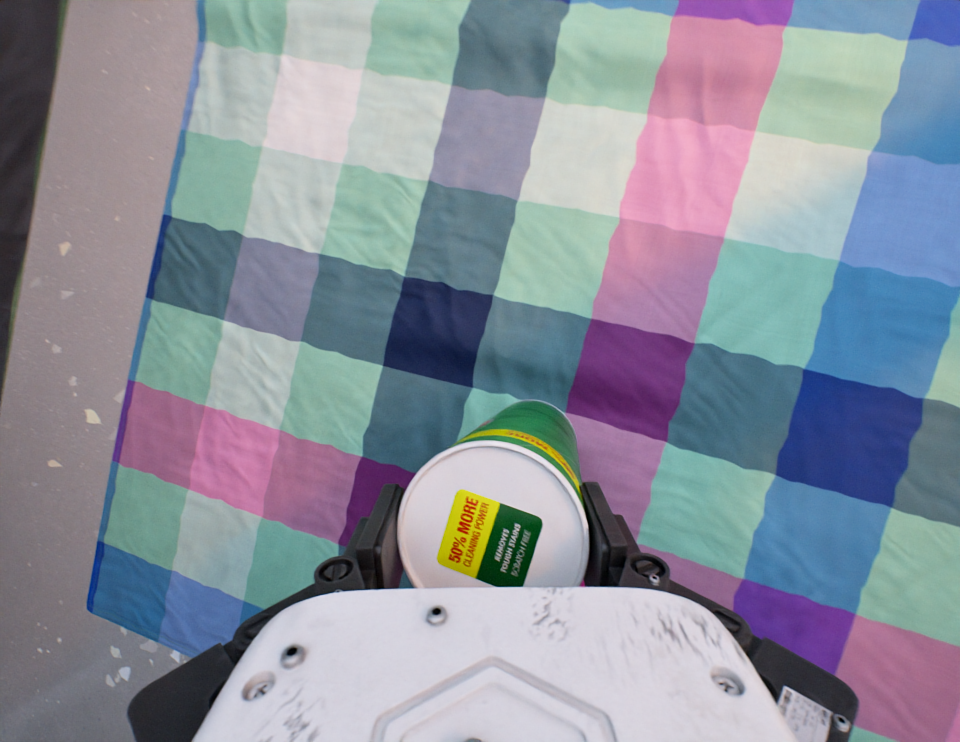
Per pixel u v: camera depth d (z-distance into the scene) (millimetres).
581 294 314
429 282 333
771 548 298
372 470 347
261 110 353
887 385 283
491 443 146
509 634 85
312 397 354
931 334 278
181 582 381
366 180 339
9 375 407
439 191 330
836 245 285
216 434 370
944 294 276
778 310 292
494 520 149
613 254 309
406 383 339
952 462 278
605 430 315
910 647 286
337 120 342
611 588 97
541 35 304
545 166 316
